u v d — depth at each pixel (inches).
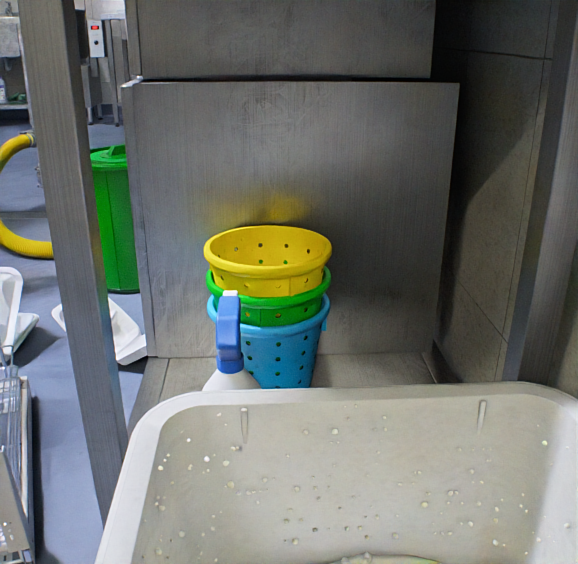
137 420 34.74
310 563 22.60
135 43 36.04
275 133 35.58
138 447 18.07
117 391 26.29
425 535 22.49
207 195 36.89
